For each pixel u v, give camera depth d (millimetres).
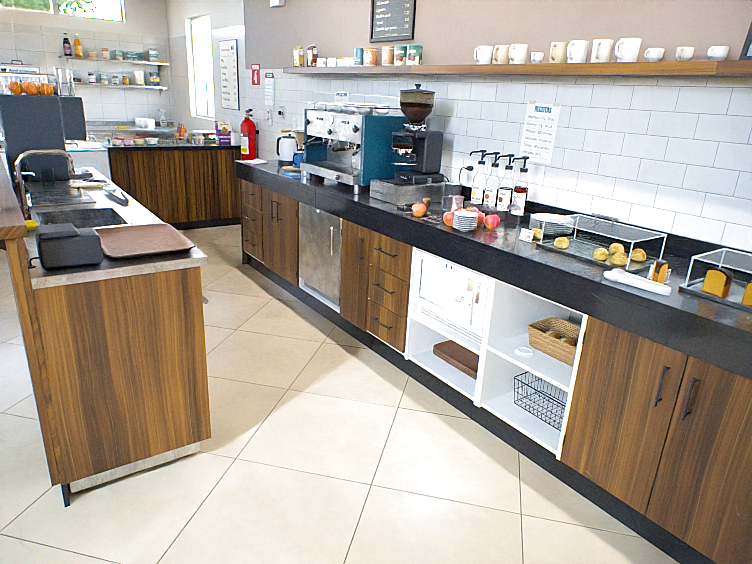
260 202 4301
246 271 4659
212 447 2375
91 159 5065
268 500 2087
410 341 2968
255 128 5543
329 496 2124
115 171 5260
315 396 2812
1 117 3084
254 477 2205
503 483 2247
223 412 2633
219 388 2839
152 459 2182
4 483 2102
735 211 2097
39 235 1747
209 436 2270
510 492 2197
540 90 2733
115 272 1852
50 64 6877
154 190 5523
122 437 2047
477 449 2456
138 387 2024
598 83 2474
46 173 3291
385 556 1862
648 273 2033
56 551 1814
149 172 5454
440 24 3231
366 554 1866
